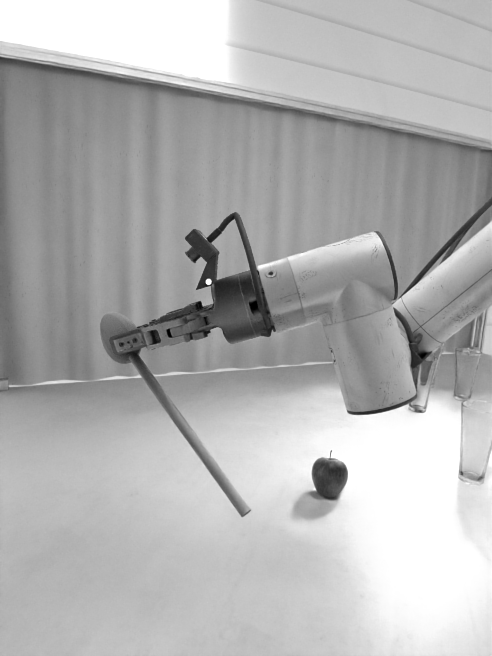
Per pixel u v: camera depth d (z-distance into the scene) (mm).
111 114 1242
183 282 1418
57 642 473
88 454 892
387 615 534
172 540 652
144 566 596
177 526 684
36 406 1117
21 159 1167
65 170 1219
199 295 1435
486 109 1900
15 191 1171
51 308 1275
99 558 605
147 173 1318
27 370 1259
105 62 1168
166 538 655
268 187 1476
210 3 1361
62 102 1185
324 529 696
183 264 1408
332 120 1520
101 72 1186
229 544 650
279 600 551
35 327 1257
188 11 1361
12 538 633
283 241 1525
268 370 1543
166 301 1406
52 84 1166
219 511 729
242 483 818
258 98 1356
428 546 665
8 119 1135
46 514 693
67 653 461
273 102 1378
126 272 1334
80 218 1253
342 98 1613
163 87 1283
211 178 1394
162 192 1336
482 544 674
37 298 1250
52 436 960
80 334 1307
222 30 1400
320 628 512
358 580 590
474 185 1840
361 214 1643
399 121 1581
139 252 1350
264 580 583
